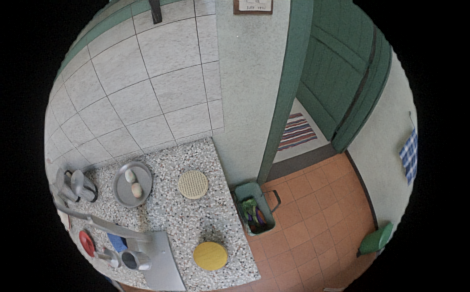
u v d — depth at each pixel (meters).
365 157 1.311
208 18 0.341
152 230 0.510
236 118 0.702
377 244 0.680
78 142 0.477
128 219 0.525
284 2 0.336
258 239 1.224
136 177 0.624
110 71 0.352
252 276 0.420
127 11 0.231
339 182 1.453
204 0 0.292
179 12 0.302
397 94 0.697
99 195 0.568
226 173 1.092
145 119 0.543
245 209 1.312
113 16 0.217
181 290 0.369
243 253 0.472
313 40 1.358
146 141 0.629
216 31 0.380
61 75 0.224
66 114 0.354
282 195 1.430
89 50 0.256
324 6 0.911
